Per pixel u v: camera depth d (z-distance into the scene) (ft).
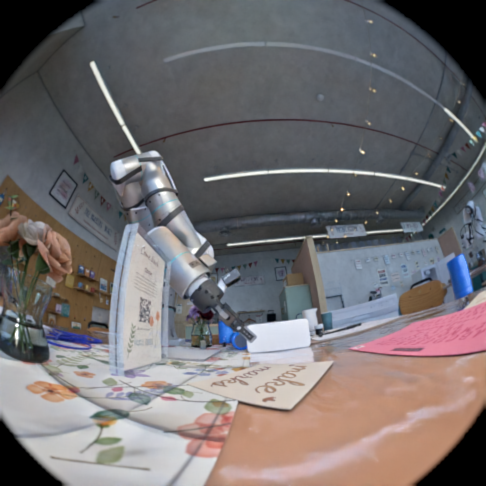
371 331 1.068
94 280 7.839
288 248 22.404
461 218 9.329
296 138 8.646
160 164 1.757
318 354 0.781
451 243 8.385
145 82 4.816
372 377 0.288
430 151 6.705
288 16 2.149
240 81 5.594
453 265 0.529
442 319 0.408
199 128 7.606
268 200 13.873
